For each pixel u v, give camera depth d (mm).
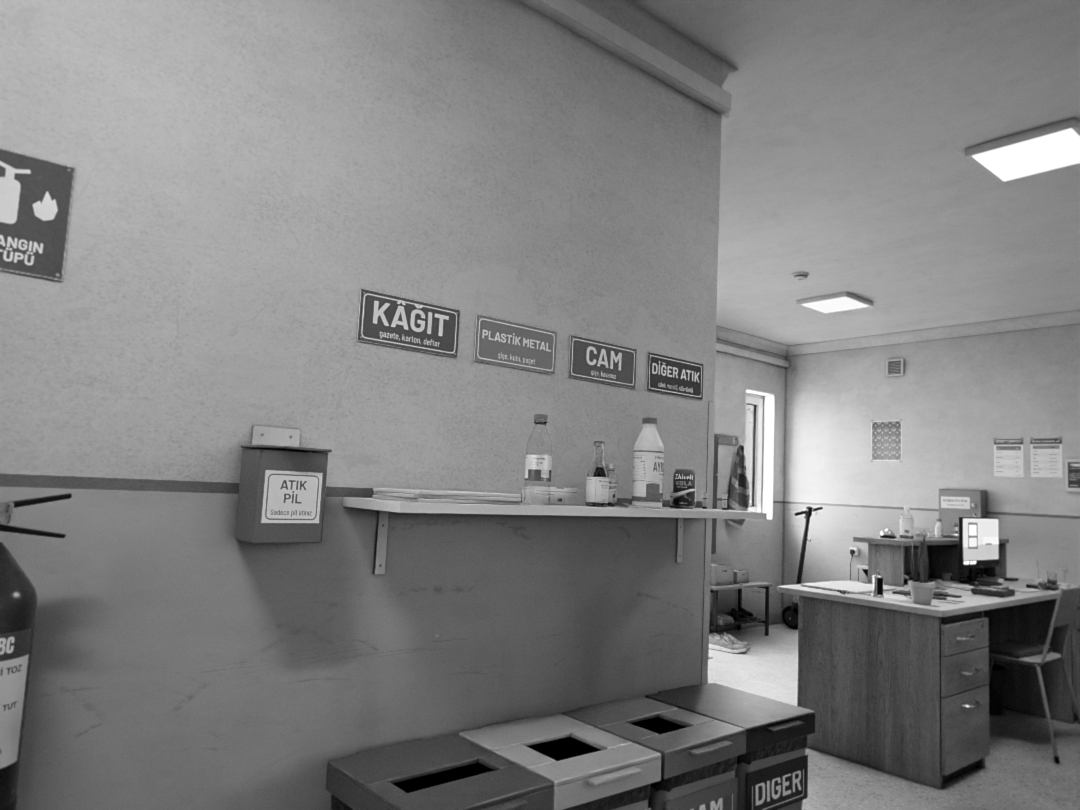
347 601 1685
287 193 1639
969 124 3041
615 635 2209
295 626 1608
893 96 2860
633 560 2271
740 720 1997
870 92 2839
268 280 1604
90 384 1386
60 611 1340
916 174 3524
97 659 1373
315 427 1656
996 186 3613
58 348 1356
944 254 4623
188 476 1486
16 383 1314
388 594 1750
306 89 1678
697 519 2470
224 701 1509
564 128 2170
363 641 1705
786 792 2033
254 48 1607
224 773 1503
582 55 2230
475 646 1896
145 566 1430
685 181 2509
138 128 1456
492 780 1511
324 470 1546
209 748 1488
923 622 3373
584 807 1574
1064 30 2419
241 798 1522
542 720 1916
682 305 2470
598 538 2183
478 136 1974
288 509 1494
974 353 6343
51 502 1339
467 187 1944
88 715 1360
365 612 1711
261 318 1591
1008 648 4026
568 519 2113
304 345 1648
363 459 1725
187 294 1500
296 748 1597
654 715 2020
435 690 1817
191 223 1510
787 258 4844
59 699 1333
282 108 1641
